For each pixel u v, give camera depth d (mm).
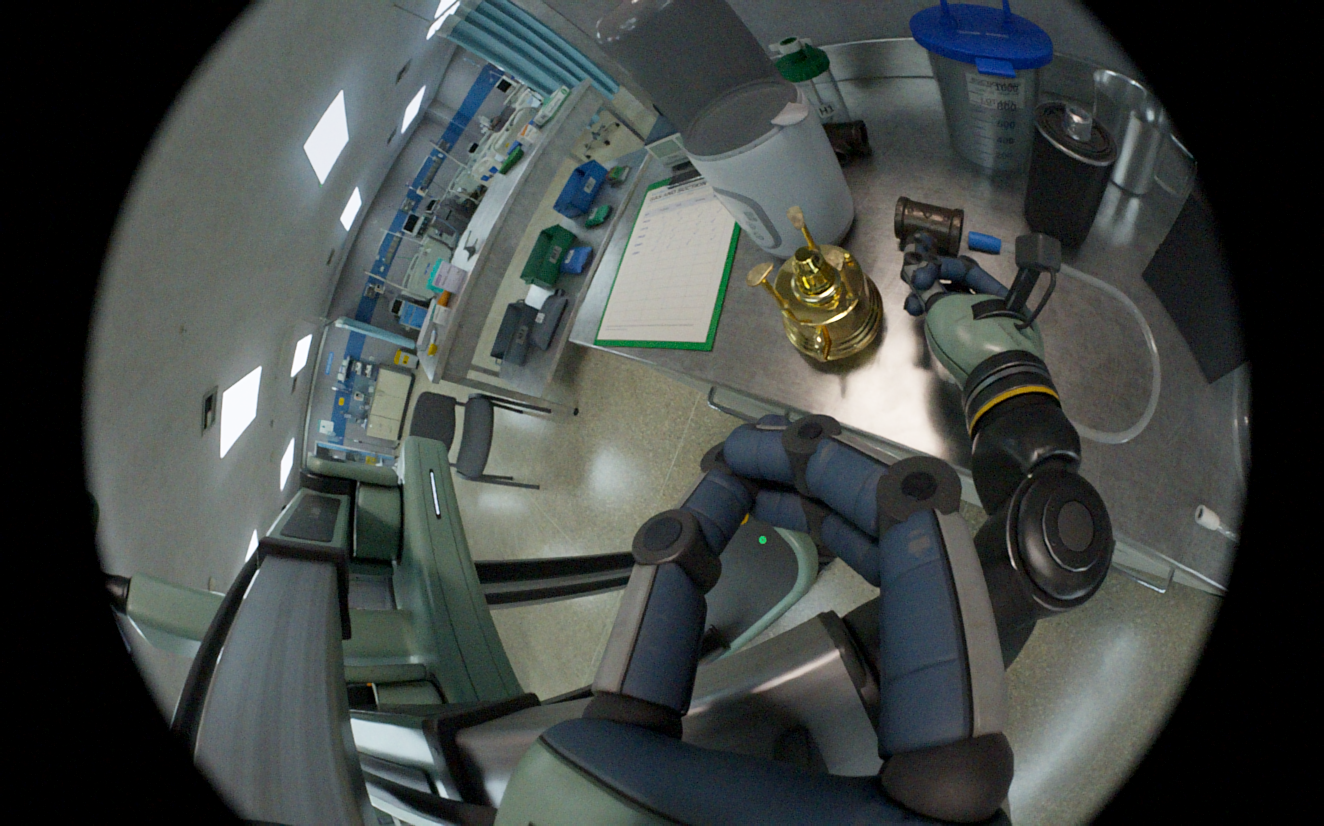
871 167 298
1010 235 193
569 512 1888
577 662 1626
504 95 4226
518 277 3220
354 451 5971
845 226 285
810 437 82
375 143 2936
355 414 5827
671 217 491
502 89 3616
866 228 297
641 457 1625
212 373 996
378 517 384
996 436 111
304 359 4138
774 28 289
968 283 174
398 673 233
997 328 129
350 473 367
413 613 340
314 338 4598
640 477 1604
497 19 1376
